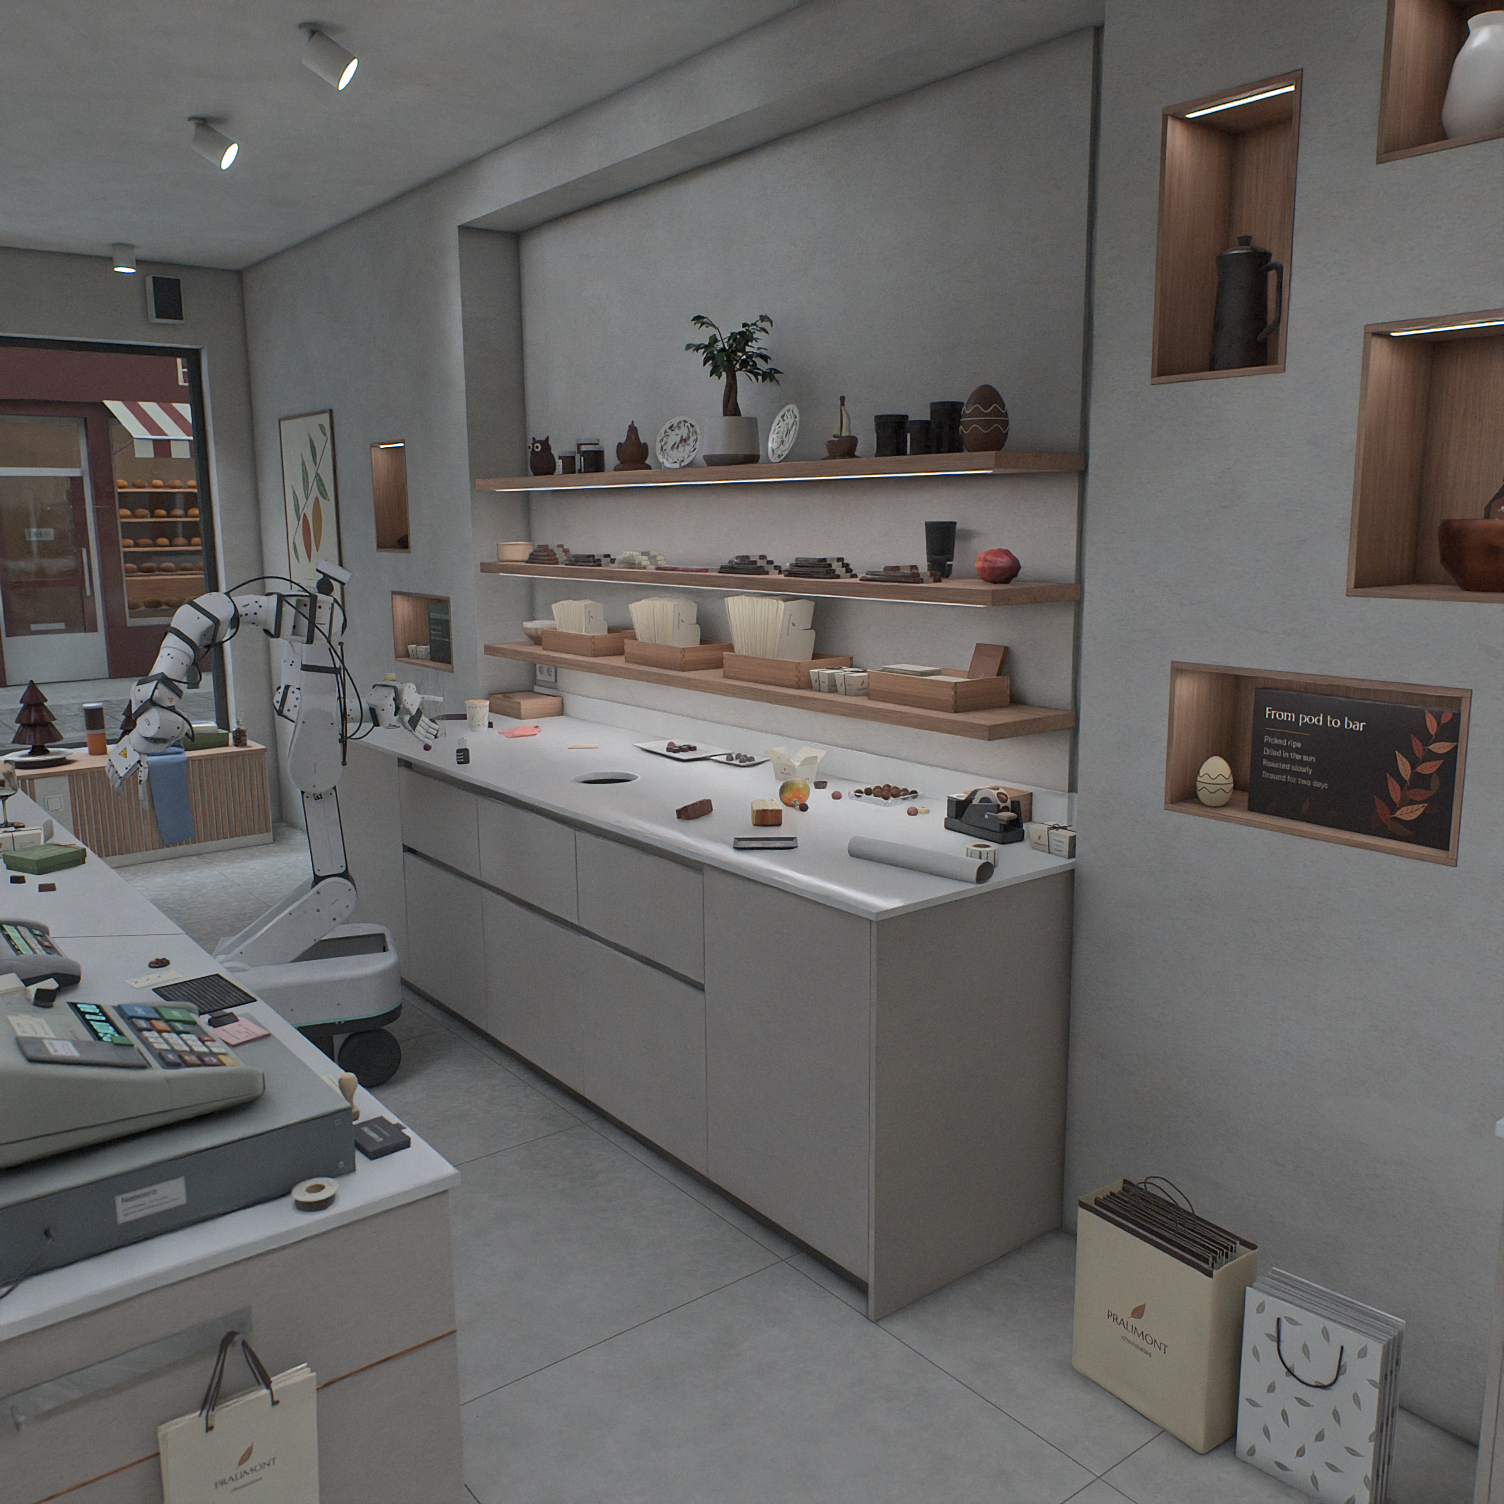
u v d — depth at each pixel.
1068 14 2.942
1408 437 2.486
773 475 3.597
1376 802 2.505
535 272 5.127
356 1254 1.632
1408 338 2.438
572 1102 3.901
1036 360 3.248
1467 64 2.236
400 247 5.452
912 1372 2.665
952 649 3.584
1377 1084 2.514
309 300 6.304
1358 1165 2.564
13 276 6.383
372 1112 1.870
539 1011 3.910
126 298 6.698
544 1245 3.140
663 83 3.913
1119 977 2.968
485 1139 3.675
